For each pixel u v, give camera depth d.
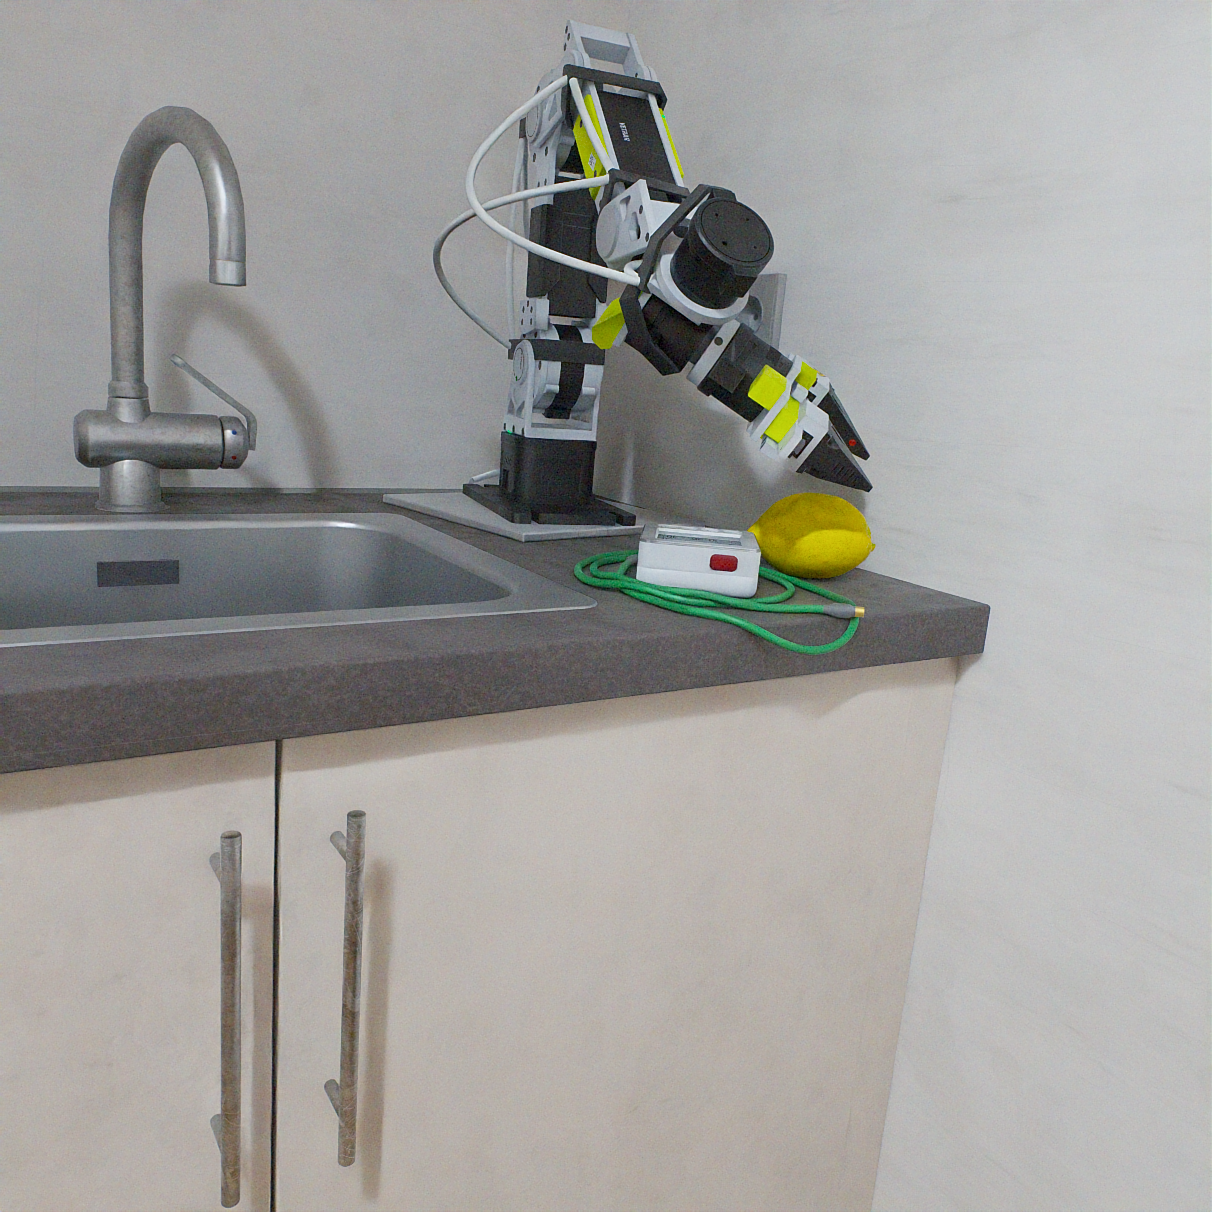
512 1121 0.699
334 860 0.583
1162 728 0.713
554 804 0.658
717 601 0.728
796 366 0.790
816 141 0.960
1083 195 0.742
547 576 0.792
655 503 1.205
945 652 0.805
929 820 0.880
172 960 0.546
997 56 0.795
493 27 1.120
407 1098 0.648
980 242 0.816
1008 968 0.828
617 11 1.193
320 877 0.581
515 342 1.055
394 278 1.124
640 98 0.904
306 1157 0.618
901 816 0.858
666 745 0.697
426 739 0.598
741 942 0.781
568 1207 0.746
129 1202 0.564
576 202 0.992
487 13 1.114
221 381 1.054
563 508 1.030
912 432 0.882
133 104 0.958
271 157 1.031
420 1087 0.651
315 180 1.058
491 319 1.195
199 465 0.951
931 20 0.845
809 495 0.852
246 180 1.024
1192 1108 0.708
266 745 0.547
